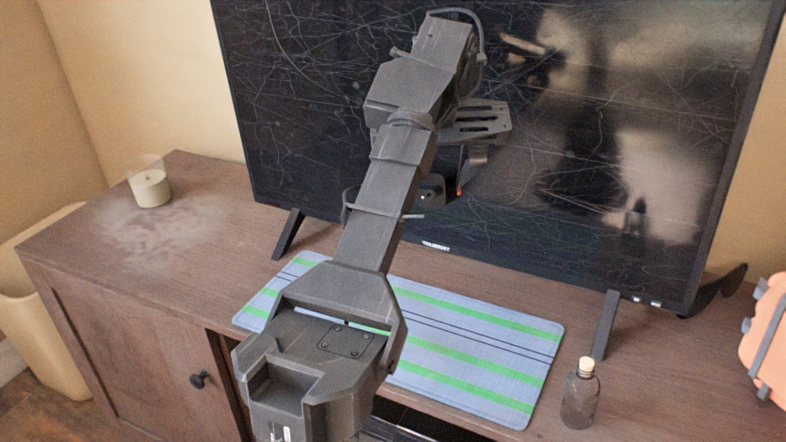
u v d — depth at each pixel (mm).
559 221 808
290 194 1036
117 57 1441
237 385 1028
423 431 909
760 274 976
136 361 1143
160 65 1384
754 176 898
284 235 1037
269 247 1058
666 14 613
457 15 719
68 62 1542
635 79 662
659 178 710
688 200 708
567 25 665
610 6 634
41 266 1094
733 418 717
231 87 964
